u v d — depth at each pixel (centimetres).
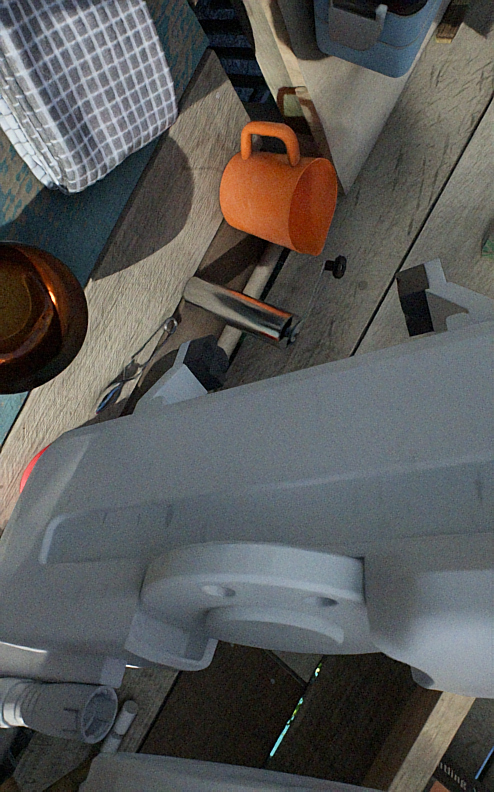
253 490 10.1
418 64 70.0
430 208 64.5
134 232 49.7
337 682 56.3
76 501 12.8
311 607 8.0
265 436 10.8
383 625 6.8
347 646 10.3
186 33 44.1
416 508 8.1
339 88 54.7
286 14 44.0
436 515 7.8
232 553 7.5
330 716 55.9
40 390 49.0
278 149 71.8
